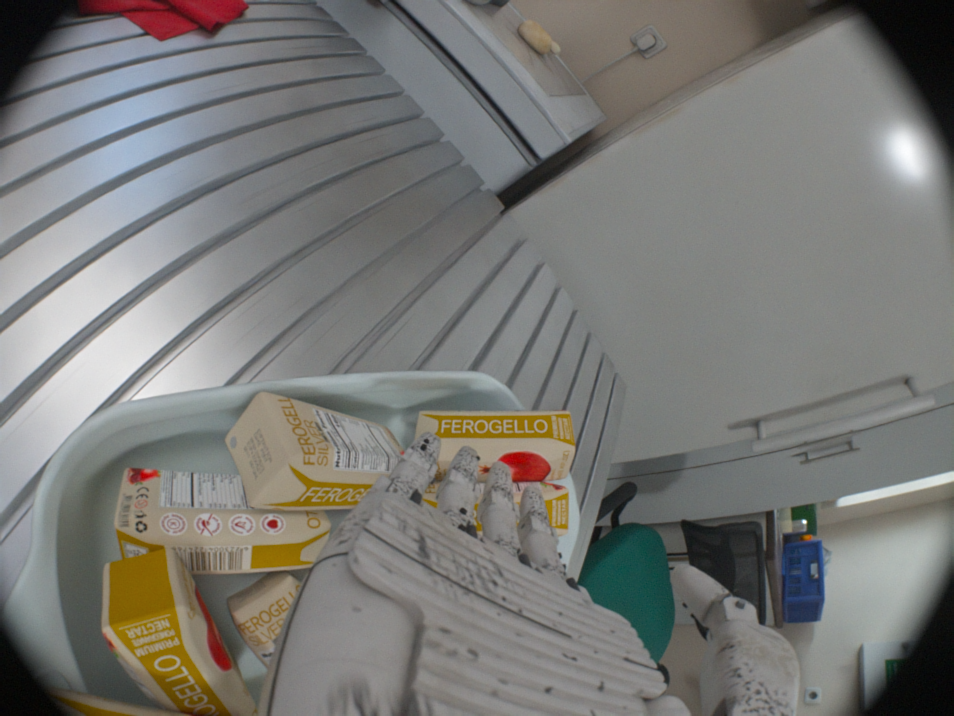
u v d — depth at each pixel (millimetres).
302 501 142
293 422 142
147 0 170
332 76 330
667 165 372
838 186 265
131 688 87
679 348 530
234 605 136
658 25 605
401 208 342
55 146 128
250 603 135
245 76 249
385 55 447
